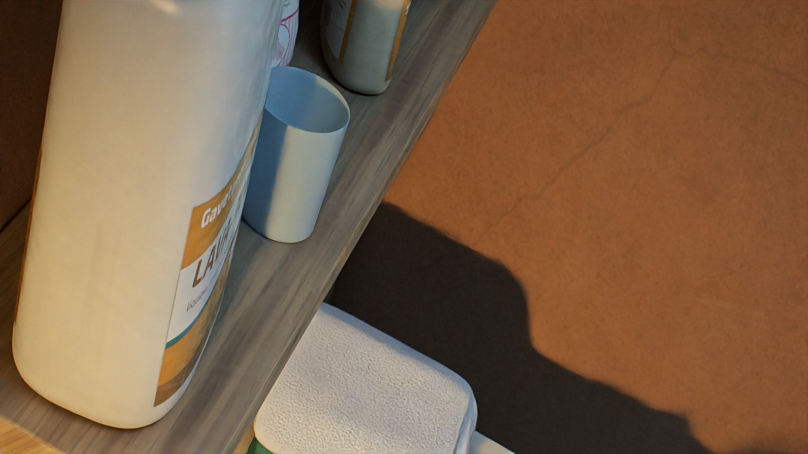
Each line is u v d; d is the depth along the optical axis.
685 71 2.018
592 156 2.095
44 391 0.877
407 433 1.668
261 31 0.829
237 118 0.838
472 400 1.786
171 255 0.840
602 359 2.191
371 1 1.202
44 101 0.987
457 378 1.764
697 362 2.149
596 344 2.186
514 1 2.056
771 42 1.973
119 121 0.806
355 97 1.233
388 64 1.231
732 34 1.984
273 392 1.653
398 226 2.218
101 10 0.786
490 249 2.186
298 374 1.676
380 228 2.227
